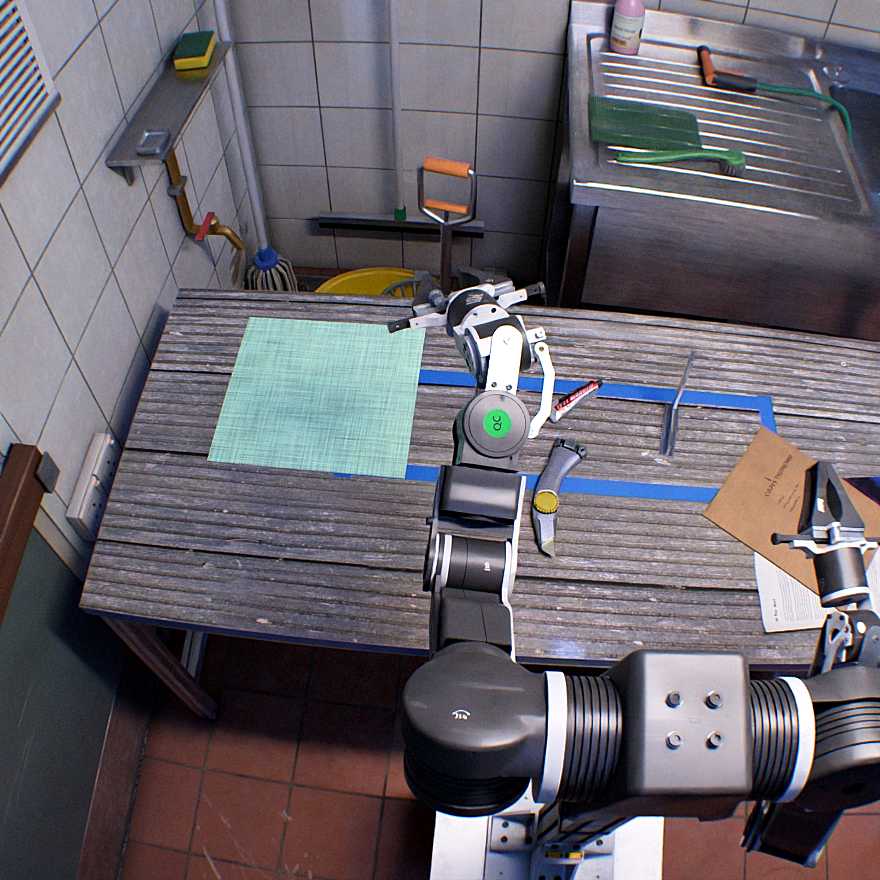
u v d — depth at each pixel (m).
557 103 1.889
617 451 1.291
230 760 1.685
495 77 1.846
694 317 2.112
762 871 1.531
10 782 1.107
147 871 1.535
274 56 1.843
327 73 1.879
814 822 0.631
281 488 1.254
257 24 1.764
